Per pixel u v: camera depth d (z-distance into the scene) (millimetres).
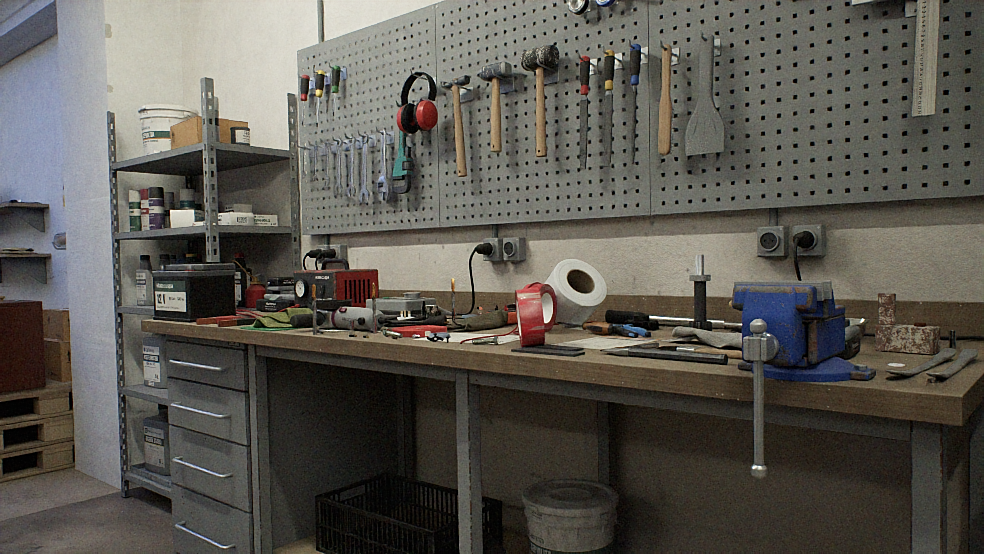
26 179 5239
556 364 1357
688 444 1963
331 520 2172
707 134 1786
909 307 1571
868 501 1677
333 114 2743
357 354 1737
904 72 1553
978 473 1476
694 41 1857
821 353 1073
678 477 1986
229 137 3063
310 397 2341
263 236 3267
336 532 2159
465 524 1609
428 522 2326
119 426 3372
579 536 1843
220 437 2292
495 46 2345
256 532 2176
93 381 3662
